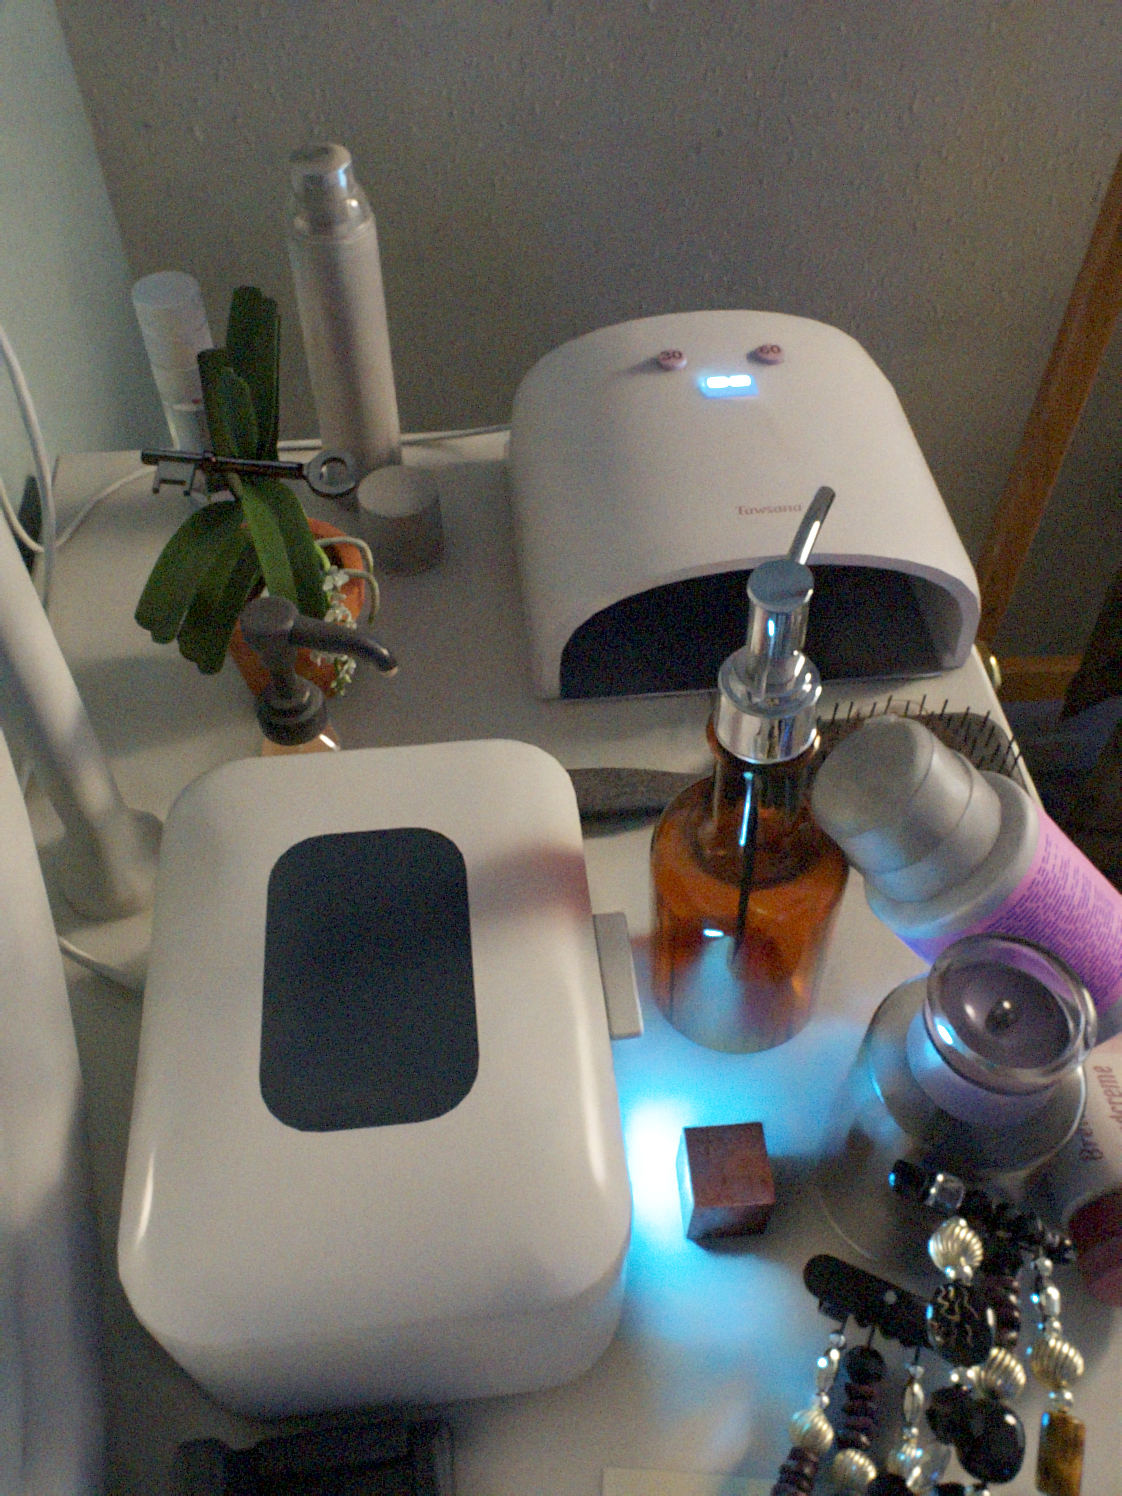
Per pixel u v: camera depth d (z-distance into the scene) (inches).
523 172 34.49
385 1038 13.03
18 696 15.51
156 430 37.09
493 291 37.14
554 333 38.45
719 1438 14.62
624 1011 13.93
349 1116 12.53
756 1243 15.99
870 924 18.89
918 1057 13.37
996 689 24.01
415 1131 12.46
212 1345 11.87
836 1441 14.37
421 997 13.33
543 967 13.66
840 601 22.93
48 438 27.01
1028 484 37.55
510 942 13.82
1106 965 15.22
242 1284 11.70
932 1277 15.75
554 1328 12.62
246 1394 13.23
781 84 33.43
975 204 36.71
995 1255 12.38
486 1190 12.15
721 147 34.57
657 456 20.77
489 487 24.96
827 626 22.54
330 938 13.75
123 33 30.74
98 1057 17.44
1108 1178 15.08
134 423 34.55
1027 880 14.46
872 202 36.30
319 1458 13.68
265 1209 12.01
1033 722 56.32
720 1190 15.23
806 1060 17.53
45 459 18.37
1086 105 34.79
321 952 13.65
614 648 22.15
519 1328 12.40
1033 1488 14.34
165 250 35.07
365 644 16.25
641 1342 15.25
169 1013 13.32
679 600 22.90
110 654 22.09
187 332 21.21
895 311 39.18
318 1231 11.90
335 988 13.38
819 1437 14.16
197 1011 13.29
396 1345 12.39
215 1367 12.37
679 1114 17.03
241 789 15.09
